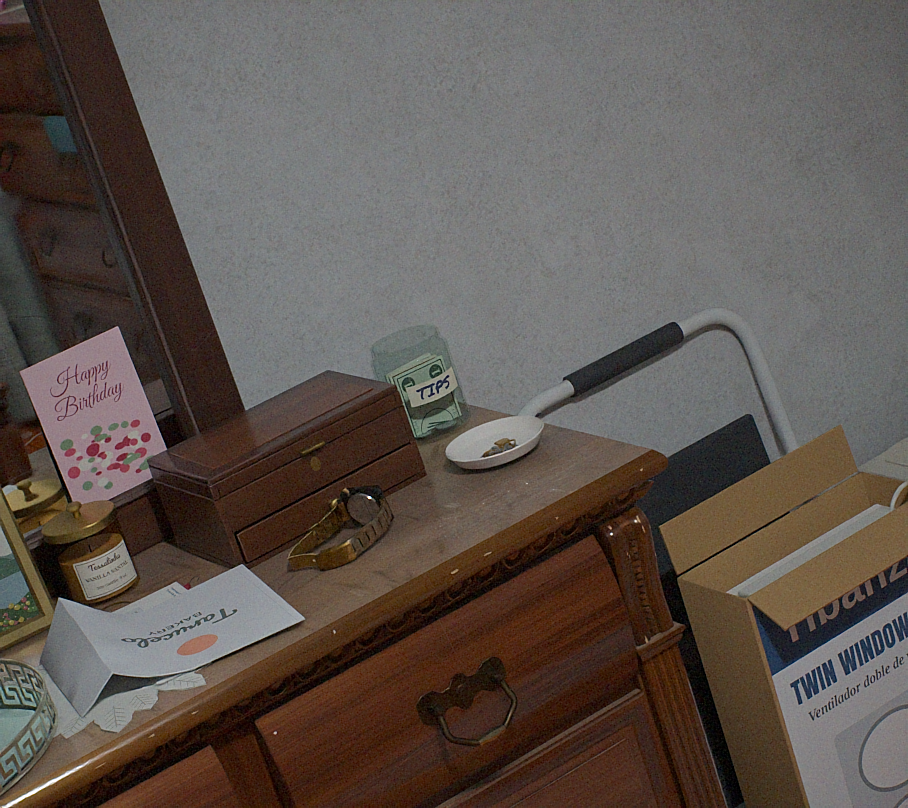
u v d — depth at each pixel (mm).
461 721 2447
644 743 2595
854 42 3206
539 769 2527
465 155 2915
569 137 2989
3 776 2187
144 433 2688
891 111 3255
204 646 2360
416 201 2888
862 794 2944
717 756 3112
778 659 2844
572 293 3022
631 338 3079
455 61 2890
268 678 2298
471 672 2447
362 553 2486
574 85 2983
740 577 2972
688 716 2619
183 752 2324
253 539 2536
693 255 3113
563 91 2976
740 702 2923
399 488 2630
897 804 2978
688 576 2930
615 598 2528
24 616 2551
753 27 3115
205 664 2330
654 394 3109
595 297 3041
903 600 2936
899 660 2946
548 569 2497
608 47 3002
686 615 3092
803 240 3204
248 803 2369
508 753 2523
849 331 3266
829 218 3223
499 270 2962
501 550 2418
